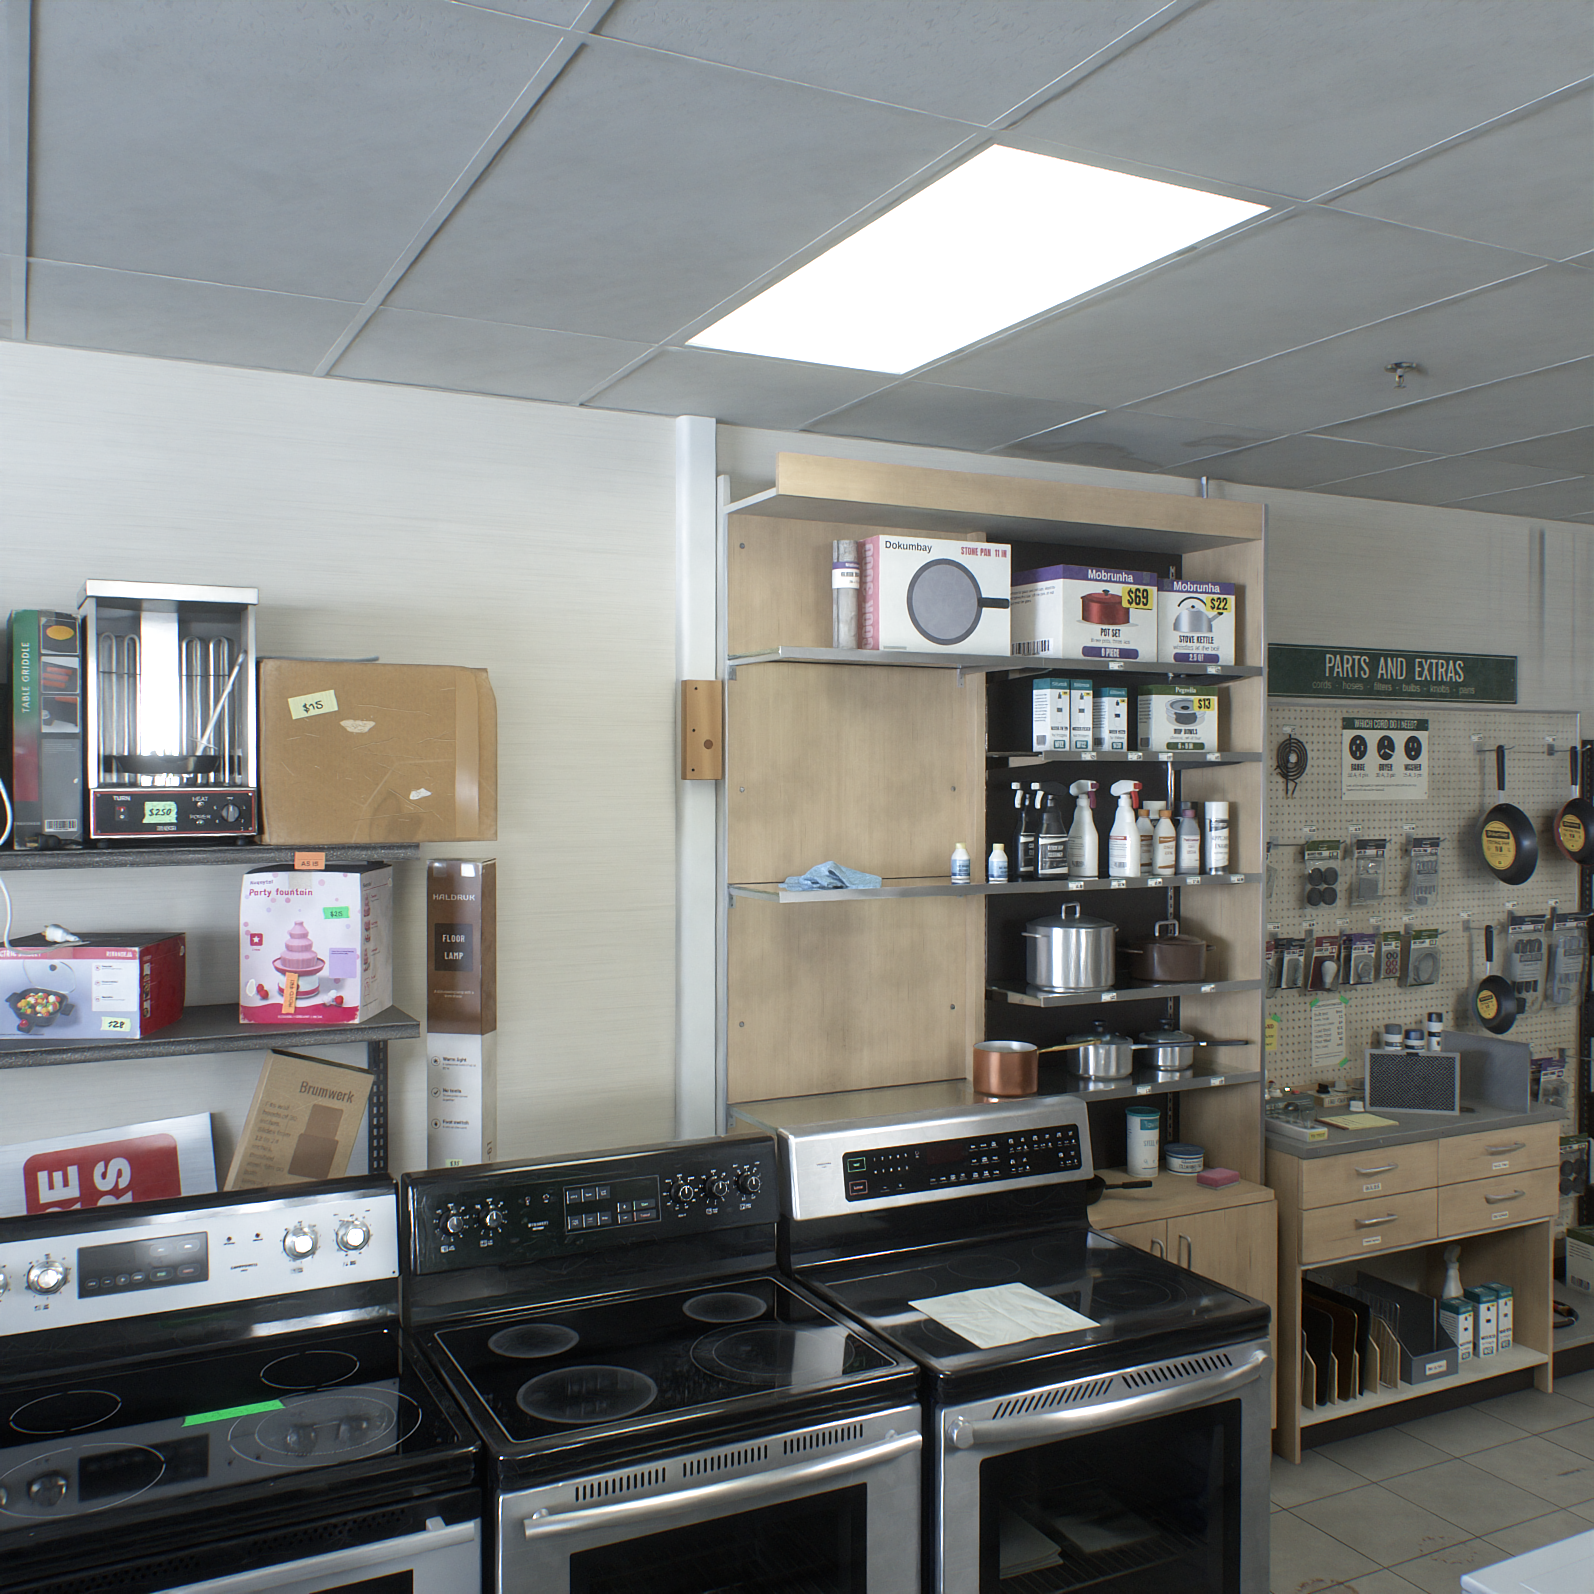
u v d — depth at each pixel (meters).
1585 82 1.978
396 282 2.804
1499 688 5.282
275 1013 3.119
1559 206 2.418
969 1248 3.268
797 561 3.921
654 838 3.862
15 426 3.191
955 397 3.668
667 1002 3.884
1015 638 4.123
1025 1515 3.330
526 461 3.697
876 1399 2.572
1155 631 4.133
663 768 3.871
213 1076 3.387
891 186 2.339
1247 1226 4.184
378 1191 2.813
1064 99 2.035
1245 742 4.313
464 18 1.819
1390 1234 4.383
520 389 3.591
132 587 2.920
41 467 3.215
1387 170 2.269
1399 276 2.759
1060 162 2.267
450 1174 2.841
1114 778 4.439
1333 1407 4.347
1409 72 1.956
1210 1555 2.905
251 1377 2.572
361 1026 3.097
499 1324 2.820
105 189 2.358
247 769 3.136
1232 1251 4.160
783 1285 3.036
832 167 2.266
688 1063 3.858
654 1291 2.995
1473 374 3.445
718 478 3.867
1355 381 3.508
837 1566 2.761
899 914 4.075
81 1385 2.538
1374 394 3.629
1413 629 5.104
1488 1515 3.959
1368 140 2.169
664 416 3.846
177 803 2.969
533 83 1.985
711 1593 2.885
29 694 2.886
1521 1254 4.820
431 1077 3.362
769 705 3.889
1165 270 2.723
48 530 3.222
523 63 1.935
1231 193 2.364
